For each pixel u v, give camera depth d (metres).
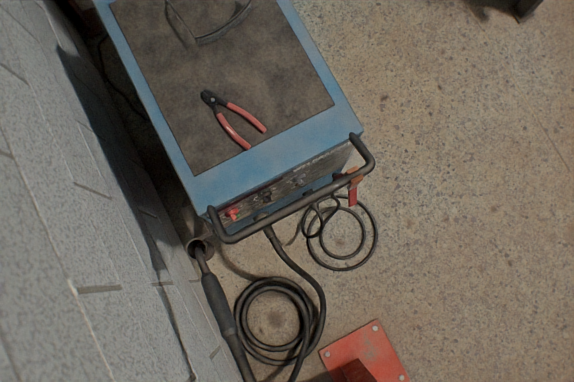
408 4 2.014
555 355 1.804
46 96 1.107
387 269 1.856
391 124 1.940
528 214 1.883
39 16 1.428
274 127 1.113
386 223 1.882
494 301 1.836
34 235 0.709
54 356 0.597
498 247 1.865
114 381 0.726
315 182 1.493
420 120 1.941
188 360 1.167
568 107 1.945
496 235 1.872
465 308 1.833
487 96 1.954
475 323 1.824
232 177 1.100
